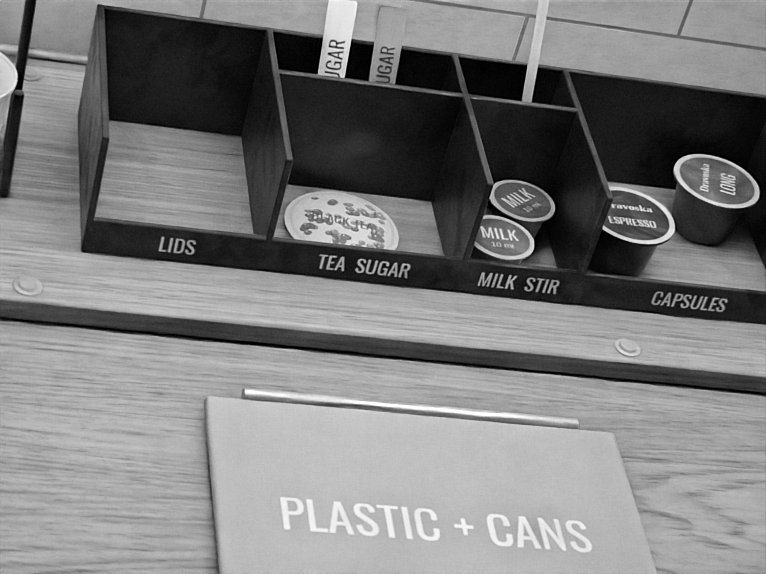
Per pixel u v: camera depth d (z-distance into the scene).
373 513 1.006
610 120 1.248
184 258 1.113
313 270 1.130
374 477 1.026
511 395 1.116
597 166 1.146
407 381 1.104
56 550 0.950
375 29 1.283
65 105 1.204
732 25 1.315
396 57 1.193
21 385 1.031
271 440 1.029
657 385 1.153
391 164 1.194
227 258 1.117
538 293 1.161
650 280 1.167
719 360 1.161
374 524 0.999
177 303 1.087
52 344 1.060
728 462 1.115
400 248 1.172
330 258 1.125
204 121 1.211
